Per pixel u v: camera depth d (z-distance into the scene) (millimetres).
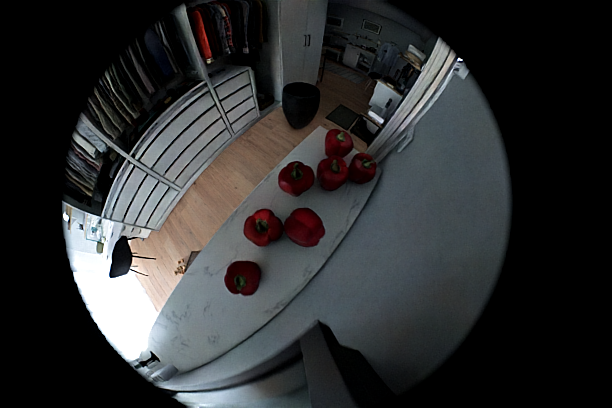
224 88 1000
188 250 1346
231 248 348
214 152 1590
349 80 2315
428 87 404
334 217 371
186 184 1478
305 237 265
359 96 2102
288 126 1788
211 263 335
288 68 1311
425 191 137
